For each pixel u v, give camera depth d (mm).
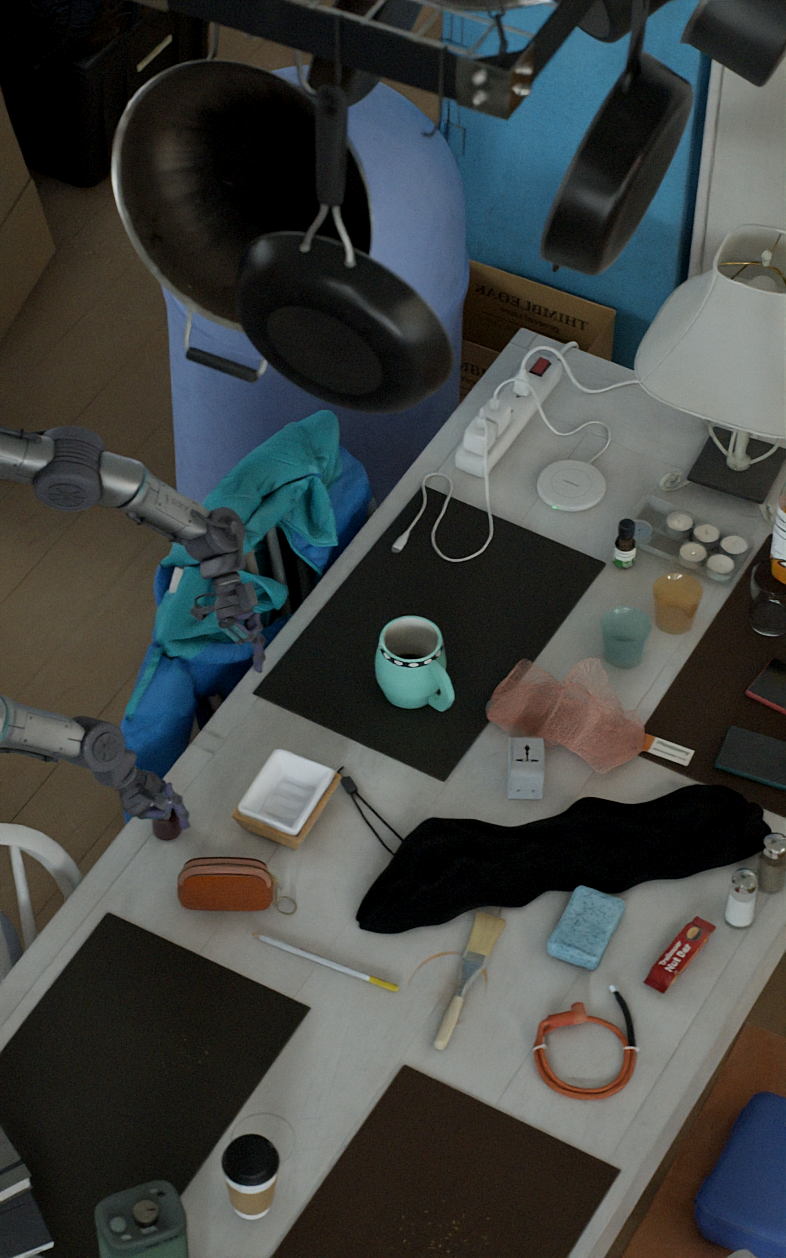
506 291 5138
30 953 3761
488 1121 3600
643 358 4144
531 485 4319
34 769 4928
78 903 3814
